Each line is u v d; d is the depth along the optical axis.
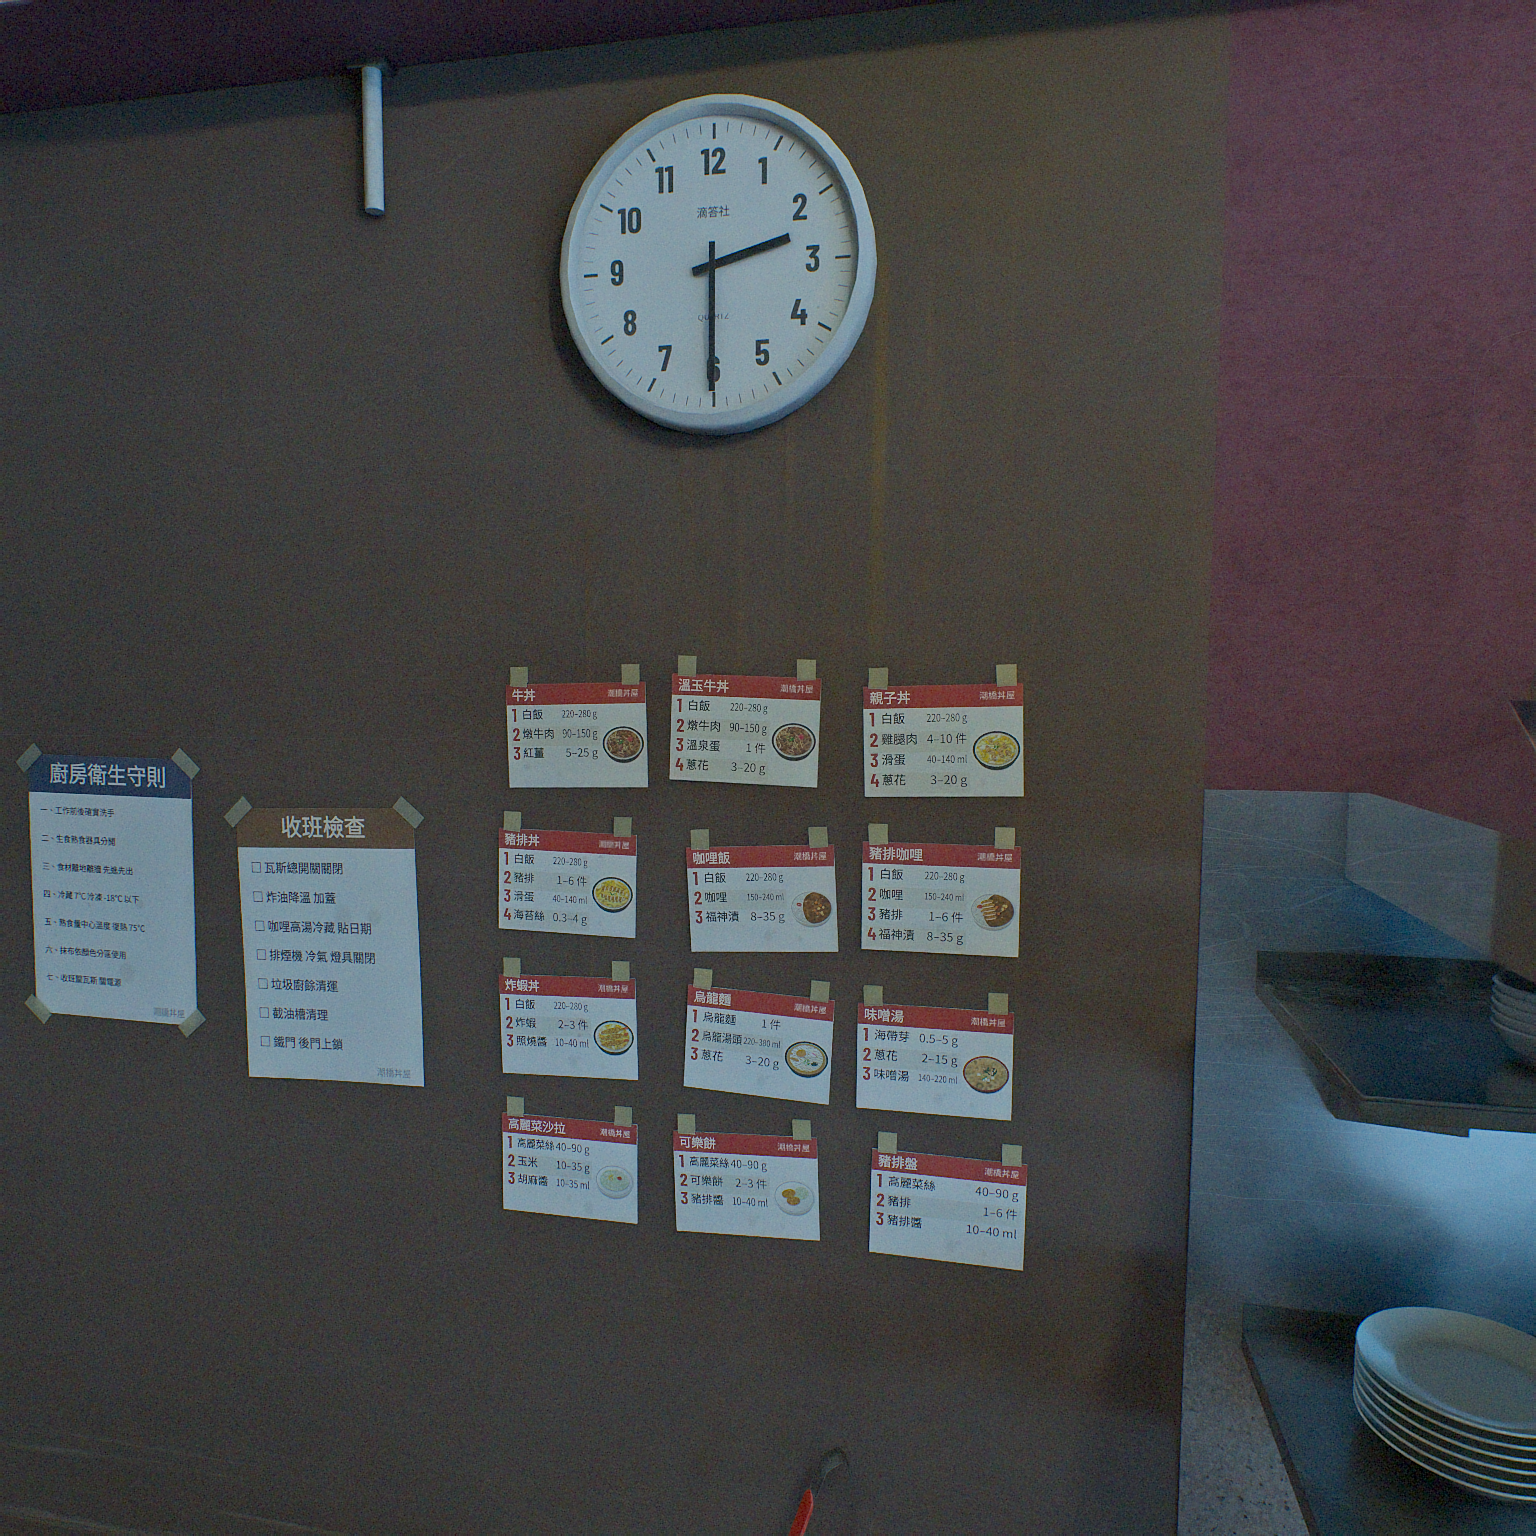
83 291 1.204
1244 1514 1.048
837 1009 1.093
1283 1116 1.013
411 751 1.166
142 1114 1.270
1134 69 0.974
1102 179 0.986
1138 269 0.985
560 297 1.095
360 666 1.171
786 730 1.080
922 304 1.026
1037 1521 1.092
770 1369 1.137
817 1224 1.112
